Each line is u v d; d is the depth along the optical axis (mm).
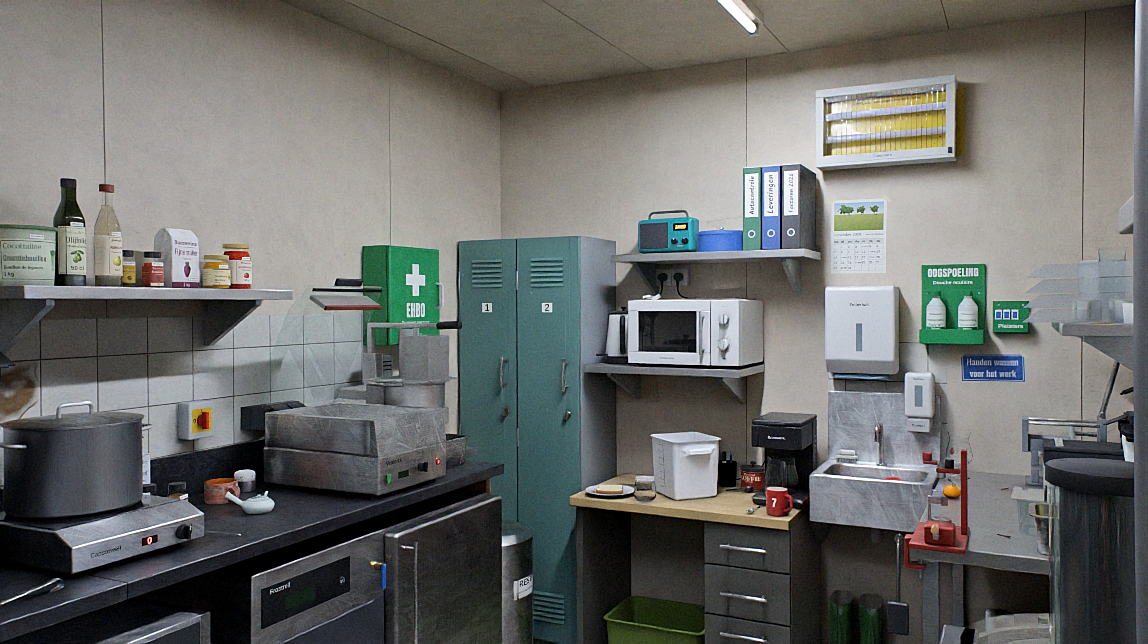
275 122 2982
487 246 3848
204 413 2637
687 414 3849
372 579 2565
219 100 2776
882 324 3346
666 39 3438
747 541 3184
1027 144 3242
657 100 3892
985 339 3313
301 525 2297
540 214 4168
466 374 3908
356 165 3343
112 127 2455
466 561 2927
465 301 3904
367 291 2905
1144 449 155
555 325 3701
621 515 3875
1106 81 3130
